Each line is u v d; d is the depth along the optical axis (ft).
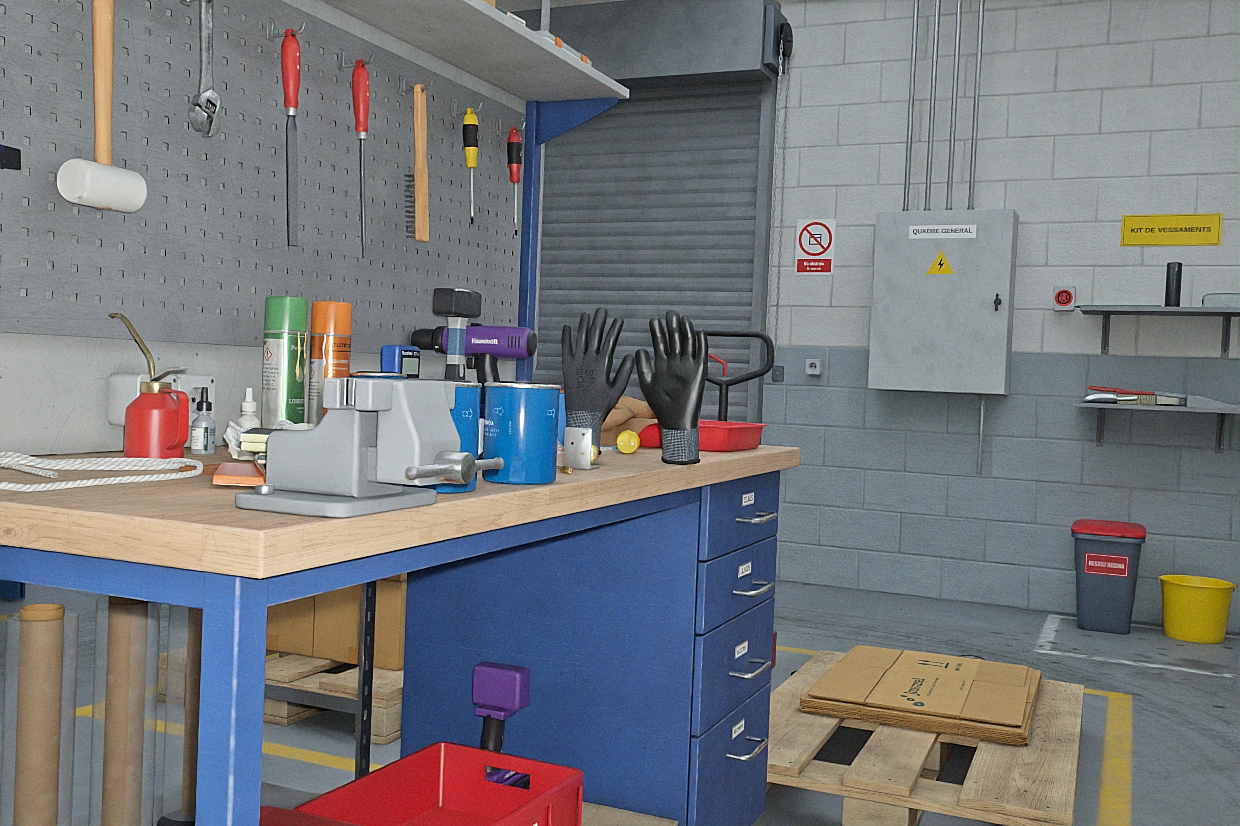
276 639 11.595
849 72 19.039
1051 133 17.812
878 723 10.221
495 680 6.956
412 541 3.782
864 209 18.964
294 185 6.126
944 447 18.498
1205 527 17.034
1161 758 10.911
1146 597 17.358
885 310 18.136
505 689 6.929
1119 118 17.431
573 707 7.147
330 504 3.425
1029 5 17.925
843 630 15.907
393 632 11.029
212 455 5.487
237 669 3.282
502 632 7.343
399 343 7.373
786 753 9.062
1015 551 18.089
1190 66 17.047
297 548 3.260
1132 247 17.377
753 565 7.663
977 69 18.007
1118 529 16.364
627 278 20.542
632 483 5.432
